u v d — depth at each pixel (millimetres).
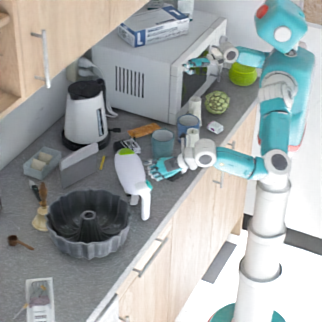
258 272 2650
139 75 2687
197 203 2767
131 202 2354
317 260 3491
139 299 2474
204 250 3071
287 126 2051
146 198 2260
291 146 2264
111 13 2232
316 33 2915
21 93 1906
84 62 2704
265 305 2746
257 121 3274
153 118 2769
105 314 2103
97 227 2200
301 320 3187
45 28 1918
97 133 2590
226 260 3474
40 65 1950
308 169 3289
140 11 2942
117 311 2187
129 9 2336
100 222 2303
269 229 2533
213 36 2836
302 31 2058
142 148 2640
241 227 3592
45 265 2151
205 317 3185
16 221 2303
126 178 2306
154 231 2284
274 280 2681
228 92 2971
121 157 2376
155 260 2507
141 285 2449
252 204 3551
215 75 2921
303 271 3429
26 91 1925
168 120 2748
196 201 2747
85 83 2565
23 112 2556
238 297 2787
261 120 2252
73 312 2009
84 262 2165
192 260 2944
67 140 2625
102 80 2632
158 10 2796
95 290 2076
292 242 3561
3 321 1976
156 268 2543
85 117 2541
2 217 2317
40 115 2668
